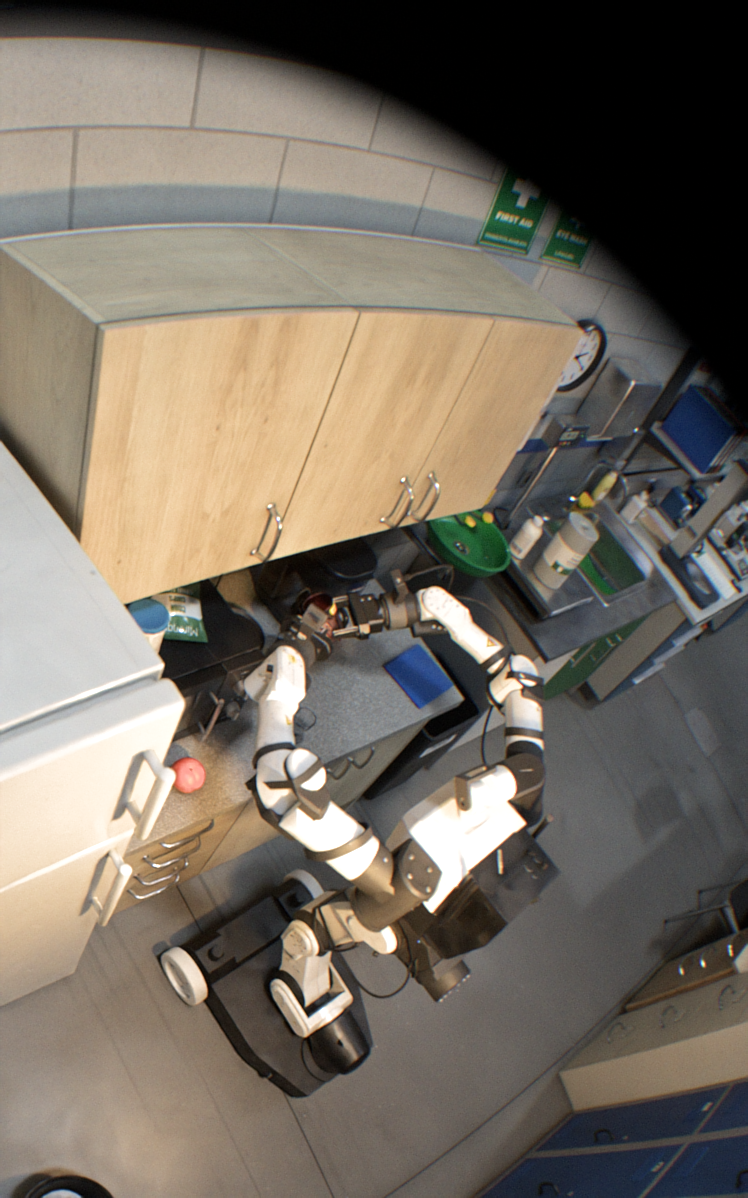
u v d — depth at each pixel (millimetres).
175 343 811
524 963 2570
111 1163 2366
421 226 964
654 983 2404
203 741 1841
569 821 2780
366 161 801
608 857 2724
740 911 2162
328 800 1235
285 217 923
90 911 1827
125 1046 2494
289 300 816
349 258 902
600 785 2846
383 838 2743
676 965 2366
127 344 792
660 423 1837
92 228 883
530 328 906
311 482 1204
